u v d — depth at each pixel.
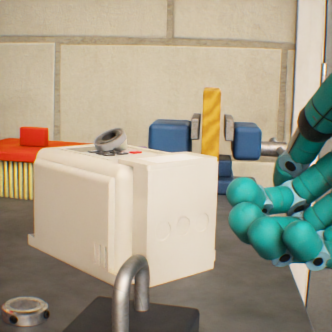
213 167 0.494
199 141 1.162
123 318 0.271
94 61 1.152
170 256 0.474
